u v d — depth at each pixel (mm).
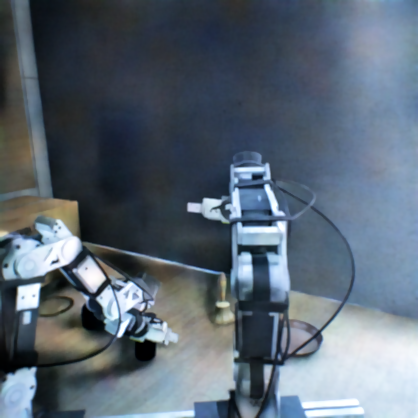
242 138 1418
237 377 692
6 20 1815
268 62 1304
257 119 1369
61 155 2016
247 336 647
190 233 1649
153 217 1748
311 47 1218
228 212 892
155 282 930
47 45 1894
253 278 544
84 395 937
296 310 1297
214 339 1148
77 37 1770
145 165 1708
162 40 1519
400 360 1027
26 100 1952
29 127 1980
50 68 1918
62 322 1271
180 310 1322
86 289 793
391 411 858
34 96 1984
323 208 1307
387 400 890
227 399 830
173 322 1248
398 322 1206
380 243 1229
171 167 1629
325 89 1221
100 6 1656
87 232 2033
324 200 1299
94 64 1748
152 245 1789
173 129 1581
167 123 1592
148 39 1555
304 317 1252
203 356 1071
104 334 1193
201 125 1503
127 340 1158
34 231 1487
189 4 1420
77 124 1896
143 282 910
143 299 883
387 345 1093
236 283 561
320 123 1252
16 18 1864
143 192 1749
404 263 1203
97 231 1986
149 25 1537
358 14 1127
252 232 537
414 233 1169
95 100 1793
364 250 1262
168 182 1656
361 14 1122
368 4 1107
